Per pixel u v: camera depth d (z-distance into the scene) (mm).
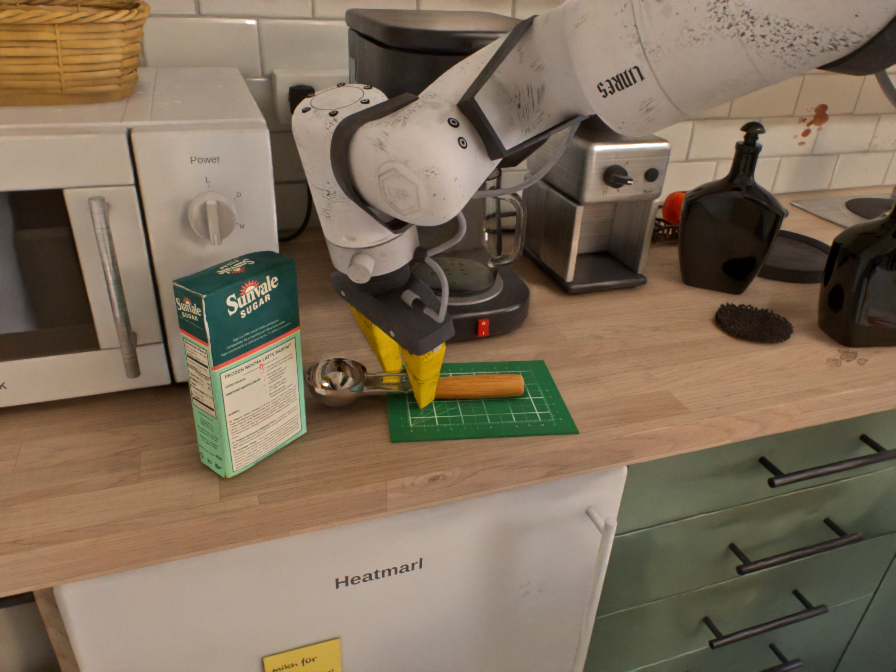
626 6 329
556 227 916
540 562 738
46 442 604
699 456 769
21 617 753
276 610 639
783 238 1107
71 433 616
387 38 646
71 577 519
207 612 612
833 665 1182
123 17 603
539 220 960
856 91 1320
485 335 782
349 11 779
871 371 778
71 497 546
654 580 862
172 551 539
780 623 944
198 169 578
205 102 656
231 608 619
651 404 700
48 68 594
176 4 884
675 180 1280
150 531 523
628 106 350
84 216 566
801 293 959
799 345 825
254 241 624
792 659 1114
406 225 502
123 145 550
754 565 846
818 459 852
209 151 574
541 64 459
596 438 645
